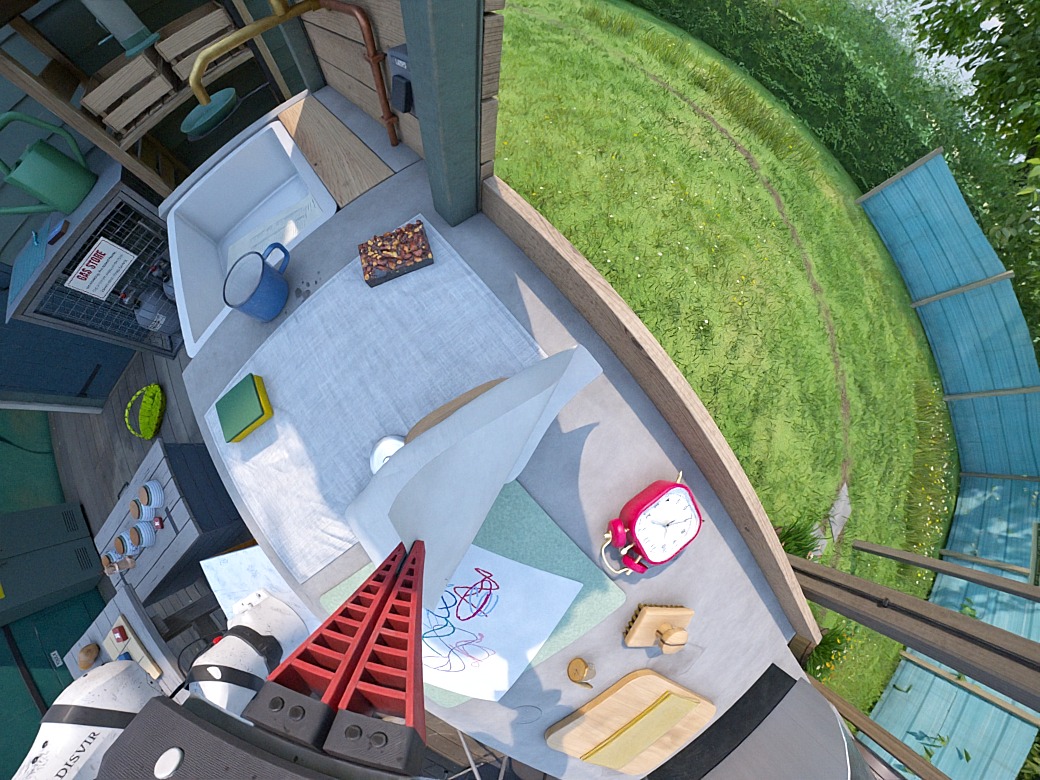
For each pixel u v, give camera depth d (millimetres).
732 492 340
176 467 701
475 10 121
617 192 1907
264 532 314
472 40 148
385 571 111
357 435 357
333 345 371
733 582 366
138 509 533
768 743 216
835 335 2008
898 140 1771
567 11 2783
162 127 499
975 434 1912
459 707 292
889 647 1461
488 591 336
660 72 2461
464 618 325
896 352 2245
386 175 424
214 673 171
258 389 329
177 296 359
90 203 338
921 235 1989
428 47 140
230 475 320
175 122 530
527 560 348
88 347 711
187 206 412
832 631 1174
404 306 389
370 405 365
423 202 419
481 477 184
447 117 223
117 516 548
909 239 2206
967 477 2070
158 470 639
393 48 187
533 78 2127
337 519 335
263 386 344
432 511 156
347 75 363
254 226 605
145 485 567
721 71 2695
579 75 2236
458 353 386
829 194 2591
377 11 175
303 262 387
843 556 1619
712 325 1763
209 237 539
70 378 662
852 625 1482
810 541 1206
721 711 307
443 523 166
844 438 1841
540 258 392
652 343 339
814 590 333
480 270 408
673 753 281
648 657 333
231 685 175
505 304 403
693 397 334
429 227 411
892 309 2378
